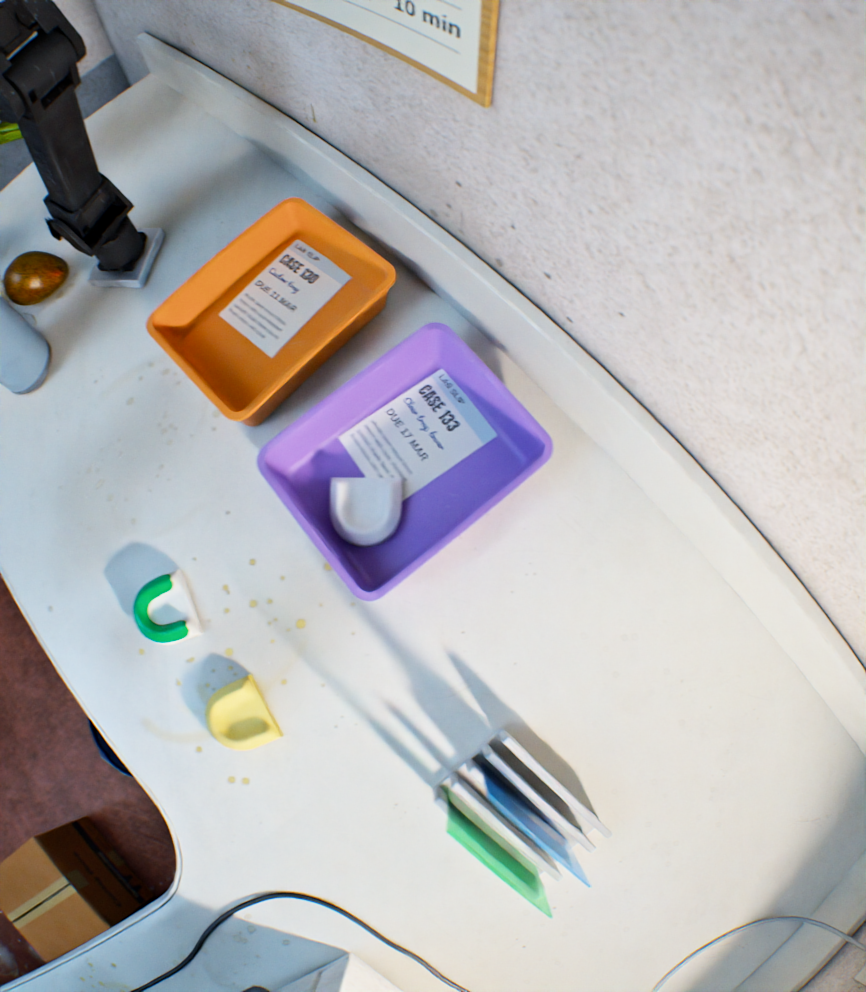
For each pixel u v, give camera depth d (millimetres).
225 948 499
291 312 684
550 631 592
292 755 565
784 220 271
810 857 496
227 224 729
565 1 263
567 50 298
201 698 581
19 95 347
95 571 618
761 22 181
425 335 612
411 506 624
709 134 270
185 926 506
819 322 299
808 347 322
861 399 305
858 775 520
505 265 567
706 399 459
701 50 226
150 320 626
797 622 510
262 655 593
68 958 477
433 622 598
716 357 412
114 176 769
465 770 549
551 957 490
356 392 609
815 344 314
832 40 155
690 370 451
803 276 287
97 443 657
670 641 584
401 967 493
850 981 292
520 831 529
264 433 653
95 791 1357
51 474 649
